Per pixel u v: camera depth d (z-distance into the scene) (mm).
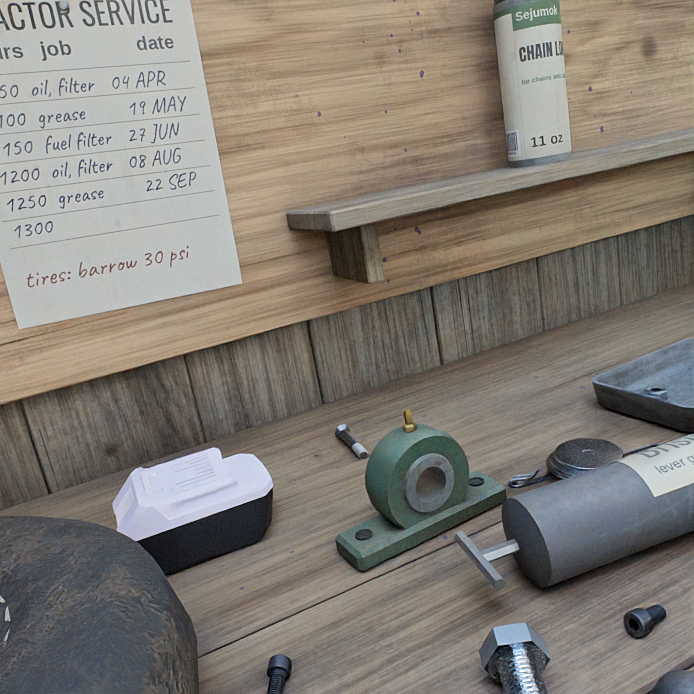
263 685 358
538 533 373
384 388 770
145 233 631
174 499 465
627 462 408
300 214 648
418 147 738
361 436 651
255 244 679
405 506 449
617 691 316
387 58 704
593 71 821
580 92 819
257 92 653
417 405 703
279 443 669
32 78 570
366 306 762
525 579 405
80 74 585
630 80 849
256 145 662
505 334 854
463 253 788
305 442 660
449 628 376
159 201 631
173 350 663
